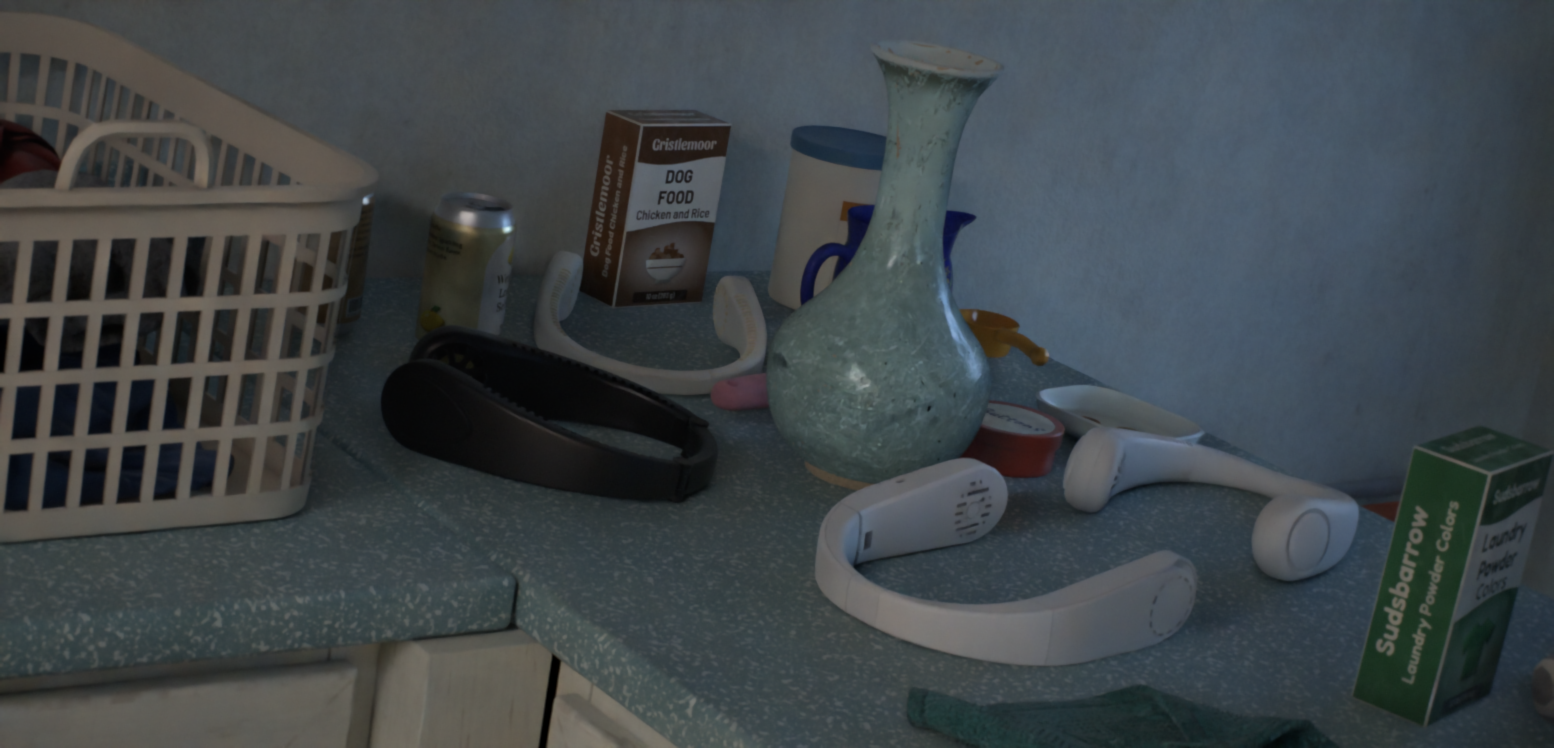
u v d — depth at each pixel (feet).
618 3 7.607
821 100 8.156
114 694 4.996
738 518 5.943
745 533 5.856
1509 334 10.646
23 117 6.646
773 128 8.082
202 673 5.156
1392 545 5.377
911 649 5.355
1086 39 8.727
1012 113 8.638
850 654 5.276
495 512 5.719
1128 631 5.493
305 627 5.114
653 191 7.409
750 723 4.871
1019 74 8.601
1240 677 5.495
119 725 5.011
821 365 6.109
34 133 5.932
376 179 5.333
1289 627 5.838
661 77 7.779
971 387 6.164
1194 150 9.197
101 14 6.683
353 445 5.981
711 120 7.520
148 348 6.404
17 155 5.842
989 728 4.860
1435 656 5.338
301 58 7.066
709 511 5.956
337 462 5.853
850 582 5.450
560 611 5.291
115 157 6.836
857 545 5.726
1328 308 9.899
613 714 5.296
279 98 7.066
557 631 5.300
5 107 6.457
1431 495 5.309
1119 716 5.145
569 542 5.620
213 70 6.923
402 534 5.498
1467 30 9.882
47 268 5.118
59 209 4.861
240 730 5.179
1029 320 8.984
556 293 6.983
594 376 6.334
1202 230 9.350
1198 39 9.036
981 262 8.767
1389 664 5.408
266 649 5.076
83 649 4.836
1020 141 8.698
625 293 7.460
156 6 6.767
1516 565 5.495
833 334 6.134
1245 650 5.655
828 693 5.067
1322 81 9.480
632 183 7.353
